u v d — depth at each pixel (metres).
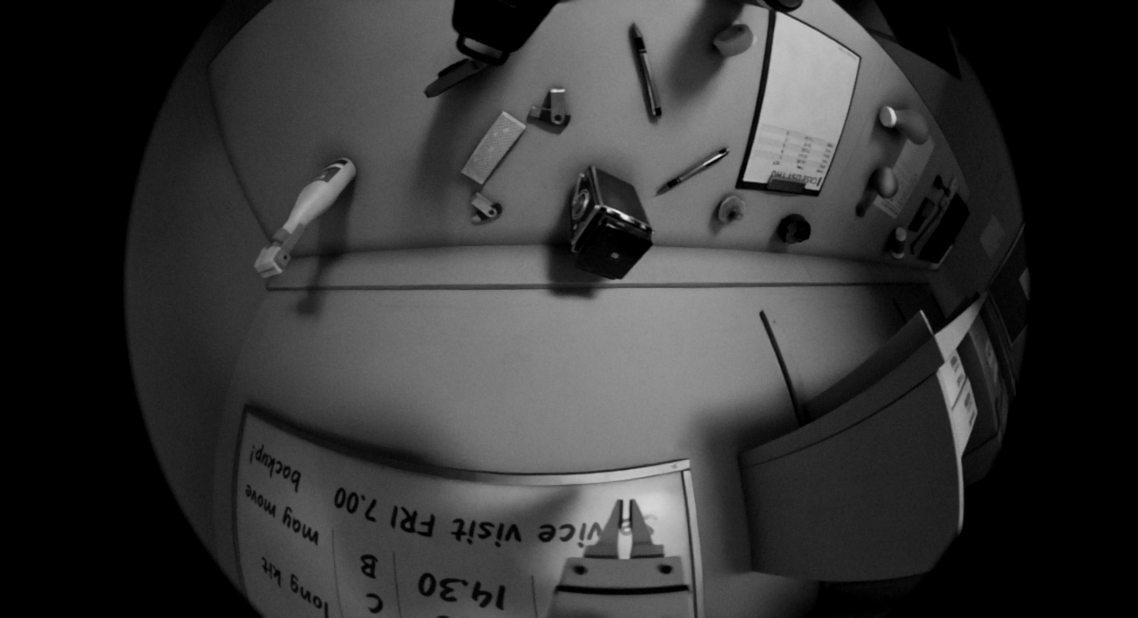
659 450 0.311
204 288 0.194
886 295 0.530
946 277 0.758
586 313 0.439
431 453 0.285
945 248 0.479
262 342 0.323
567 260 0.486
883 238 0.516
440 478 0.255
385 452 0.273
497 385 0.356
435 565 0.183
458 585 0.171
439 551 0.197
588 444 0.315
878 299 0.514
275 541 0.106
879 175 0.335
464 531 0.220
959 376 0.089
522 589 0.181
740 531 0.229
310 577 0.098
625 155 0.387
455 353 0.379
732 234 0.511
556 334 0.413
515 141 0.359
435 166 0.371
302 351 0.336
